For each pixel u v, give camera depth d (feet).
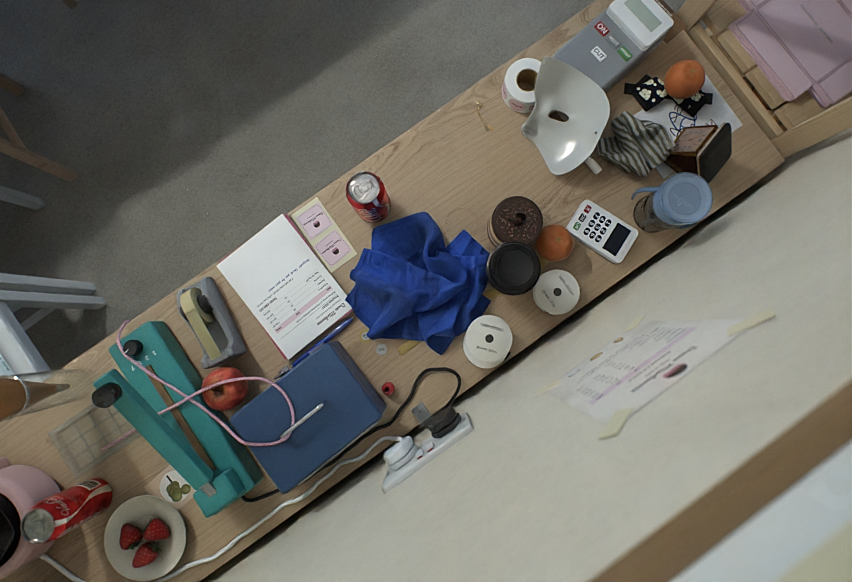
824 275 1.176
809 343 0.944
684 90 2.553
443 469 1.747
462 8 5.537
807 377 0.848
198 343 2.647
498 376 2.665
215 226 5.368
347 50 5.513
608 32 2.621
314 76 5.493
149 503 2.540
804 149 2.944
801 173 2.385
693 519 0.626
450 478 1.605
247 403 2.618
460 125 2.727
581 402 1.448
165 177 5.419
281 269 2.626
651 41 2.562
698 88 2.551
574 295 2.581
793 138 2.678
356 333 2.641
